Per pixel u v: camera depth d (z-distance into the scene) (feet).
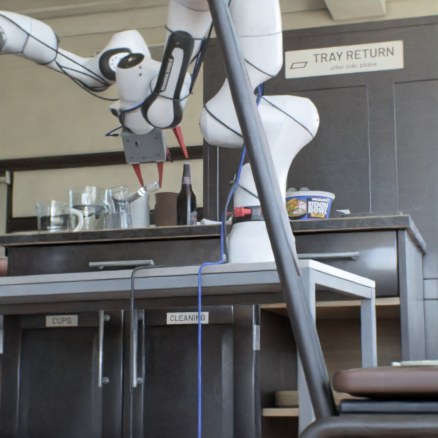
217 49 10.443
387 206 9.693
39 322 8.721
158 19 24.198
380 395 3.148
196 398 8.227
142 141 8.269
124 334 8.484
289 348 9.293
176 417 8.250
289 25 23.300
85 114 24.439
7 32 8.693
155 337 8.407
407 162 9.704
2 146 24.953
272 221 3.266
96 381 8.504
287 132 6.920
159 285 6.482
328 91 10.036
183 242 8.463
